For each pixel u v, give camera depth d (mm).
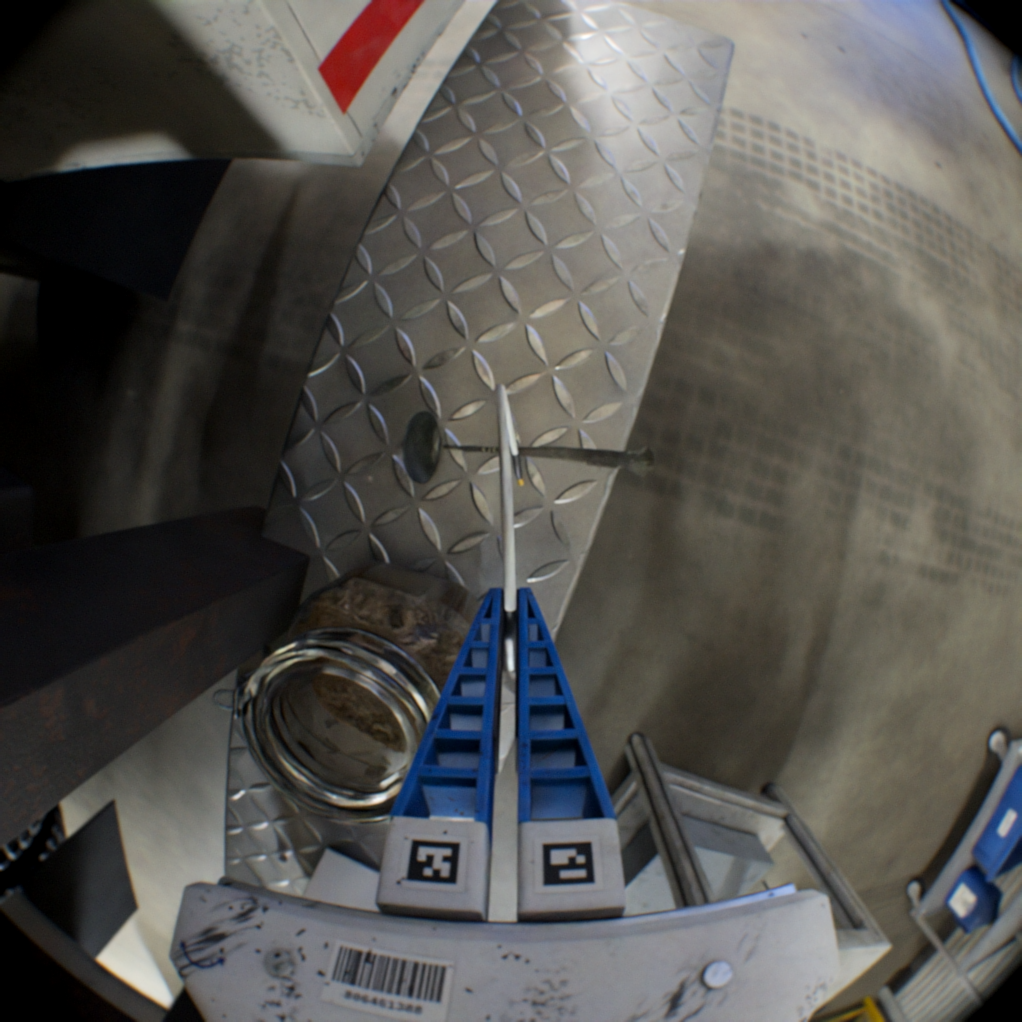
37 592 145
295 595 342
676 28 292
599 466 335
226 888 67
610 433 336
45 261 574
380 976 55
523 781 104
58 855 573
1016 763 795
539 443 339
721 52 294
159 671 182
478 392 337
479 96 311
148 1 89
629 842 833
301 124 228
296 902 77
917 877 981
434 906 75
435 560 349
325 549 351
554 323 330
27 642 116
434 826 92
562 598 348
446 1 238
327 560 352
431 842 88
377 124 271
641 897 739
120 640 153
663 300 325
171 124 222
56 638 129
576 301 328
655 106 306
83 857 666
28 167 255
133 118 205
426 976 55
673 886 531
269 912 63
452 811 114
